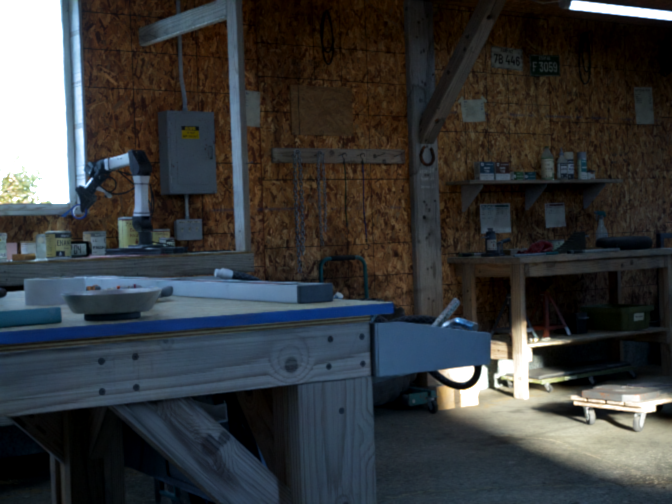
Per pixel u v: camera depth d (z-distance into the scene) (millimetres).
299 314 1843
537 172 8329
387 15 7555
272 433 2076
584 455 5483
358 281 7407
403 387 6869
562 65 8482
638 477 4972
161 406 1782
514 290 7346
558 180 8108
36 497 5008
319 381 1881
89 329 1668
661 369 8203
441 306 7723
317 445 1877
